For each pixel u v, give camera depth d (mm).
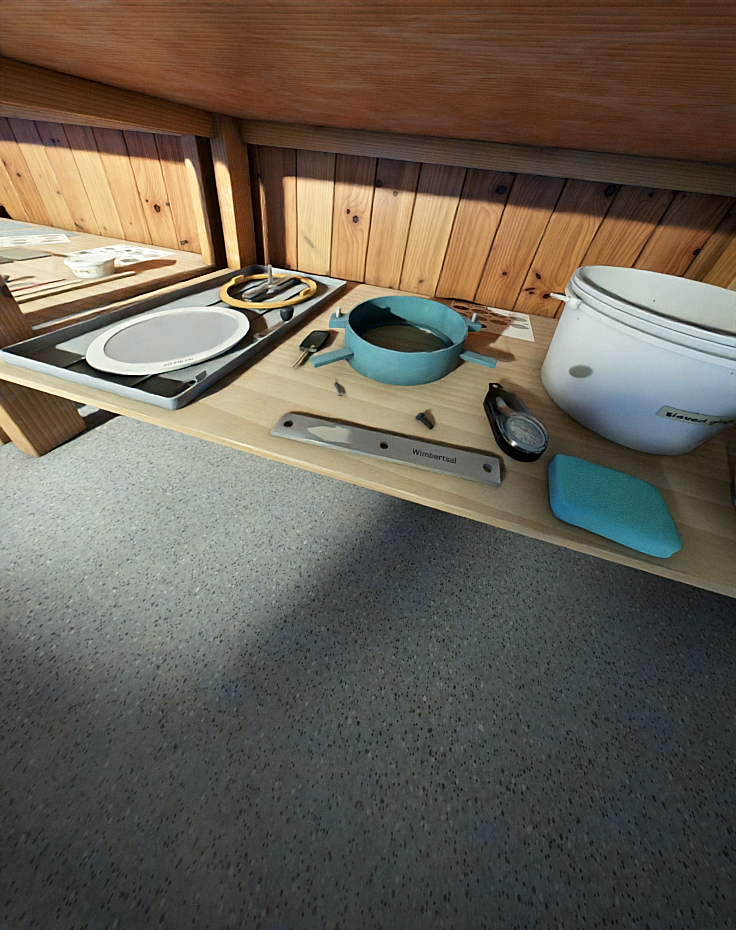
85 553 406
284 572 410
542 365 539
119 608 362
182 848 241
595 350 389
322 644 352
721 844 267
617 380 371
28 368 407
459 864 247
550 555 465
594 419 411
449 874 243
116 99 500
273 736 293
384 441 358
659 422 361
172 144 826
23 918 214
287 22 194
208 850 242
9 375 397
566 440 398
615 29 158
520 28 168
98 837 242
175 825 249
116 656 328
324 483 532
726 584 264
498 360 563
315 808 262
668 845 264
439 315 629
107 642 336
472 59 218
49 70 420
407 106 389
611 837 265
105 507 460
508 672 348
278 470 545
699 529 306
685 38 159
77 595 368
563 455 341
